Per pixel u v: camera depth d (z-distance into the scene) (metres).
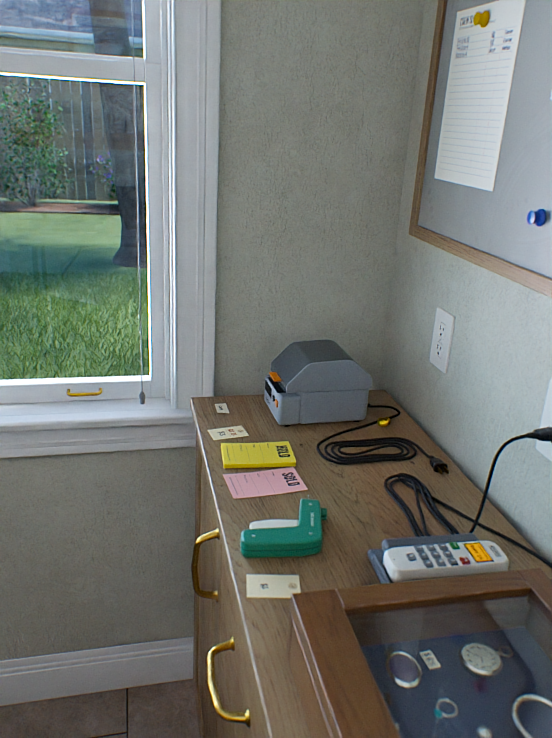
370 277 1.497
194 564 1.106
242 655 0.895
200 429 1.282
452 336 1.235
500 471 1.090
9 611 1.608
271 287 1.455
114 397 1.532
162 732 1.638
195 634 1.590
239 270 1.425
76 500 1.540
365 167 1.404
